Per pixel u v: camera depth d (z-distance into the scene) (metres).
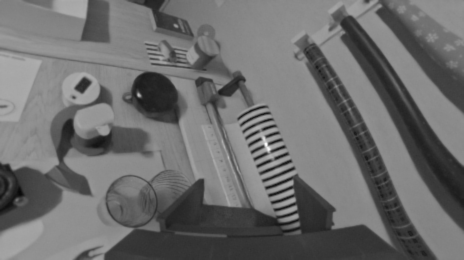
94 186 0.284
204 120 0.541
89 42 0.414
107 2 0.524
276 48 0.694
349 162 0.506
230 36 0.858
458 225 0.328
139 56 0.518
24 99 0.259
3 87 0.248
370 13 0.466
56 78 0.316
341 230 0.060
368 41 0.412
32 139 0.244
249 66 0.777
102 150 0.320
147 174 0.371
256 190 0.531
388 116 0.439
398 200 0.350
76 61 0.366
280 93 0.678
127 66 0.471
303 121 0.615
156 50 0.580
